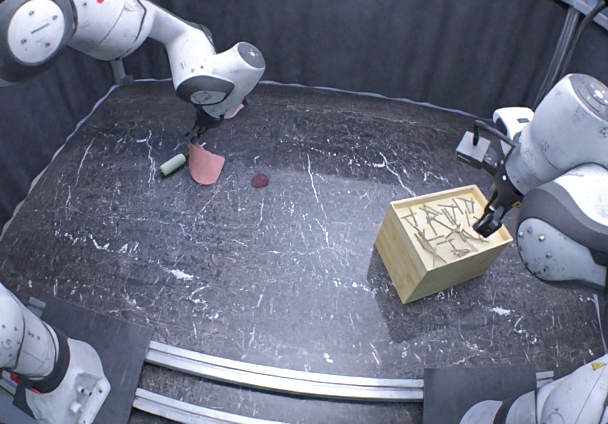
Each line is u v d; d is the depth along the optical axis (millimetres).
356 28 1042
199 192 892
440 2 893
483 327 652
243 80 612
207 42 590
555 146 253
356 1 962
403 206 703
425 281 624
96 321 596
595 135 201
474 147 413
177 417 497
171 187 902
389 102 1216
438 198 720
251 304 694
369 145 1037
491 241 653
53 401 399
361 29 1043
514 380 521
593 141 208
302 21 1059
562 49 815
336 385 556
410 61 1109
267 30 1109
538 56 915
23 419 612
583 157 232
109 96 1241
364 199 890
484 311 678
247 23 1088
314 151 1008
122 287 701
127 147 1015
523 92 1055
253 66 589
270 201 877
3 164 741
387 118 1142
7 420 541
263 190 901
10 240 759
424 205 702
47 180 919
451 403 508
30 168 892
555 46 855
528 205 245
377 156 1004
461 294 710
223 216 842
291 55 1170
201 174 911
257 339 645
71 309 606
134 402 505
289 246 791
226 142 1027
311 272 748
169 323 656
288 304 697
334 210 863
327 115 1134
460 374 545
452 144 1070
